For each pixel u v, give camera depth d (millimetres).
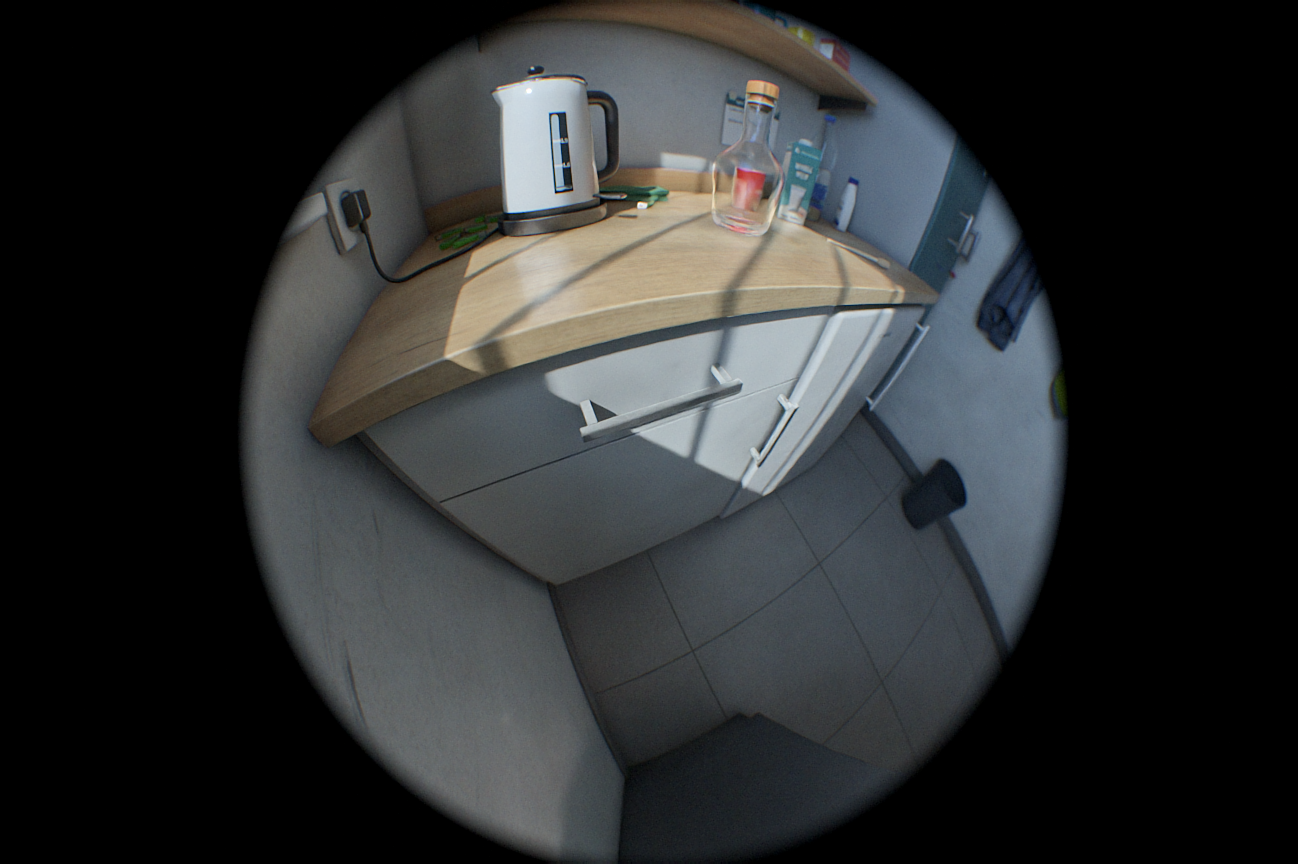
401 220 288
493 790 120
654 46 282
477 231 321
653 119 443
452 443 230
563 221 306
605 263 240
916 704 503
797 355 391
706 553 954
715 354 310
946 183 297
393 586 175
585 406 271
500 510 348
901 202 456
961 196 334
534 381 230
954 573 824
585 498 426
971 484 800
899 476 1177
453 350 157
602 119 410
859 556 935
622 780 423
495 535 392
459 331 171
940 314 799
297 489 92
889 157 405
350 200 125
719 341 296
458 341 163
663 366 289
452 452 238
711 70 354
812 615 810
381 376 142
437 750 104
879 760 400
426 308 196
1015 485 551
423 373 152
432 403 191
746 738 448
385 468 224
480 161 373
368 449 199
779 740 373
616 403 299
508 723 230
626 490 467
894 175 426
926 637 674
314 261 107
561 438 301
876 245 605
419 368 148
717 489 697
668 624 804
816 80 327
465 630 266
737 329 293
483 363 173
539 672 419
